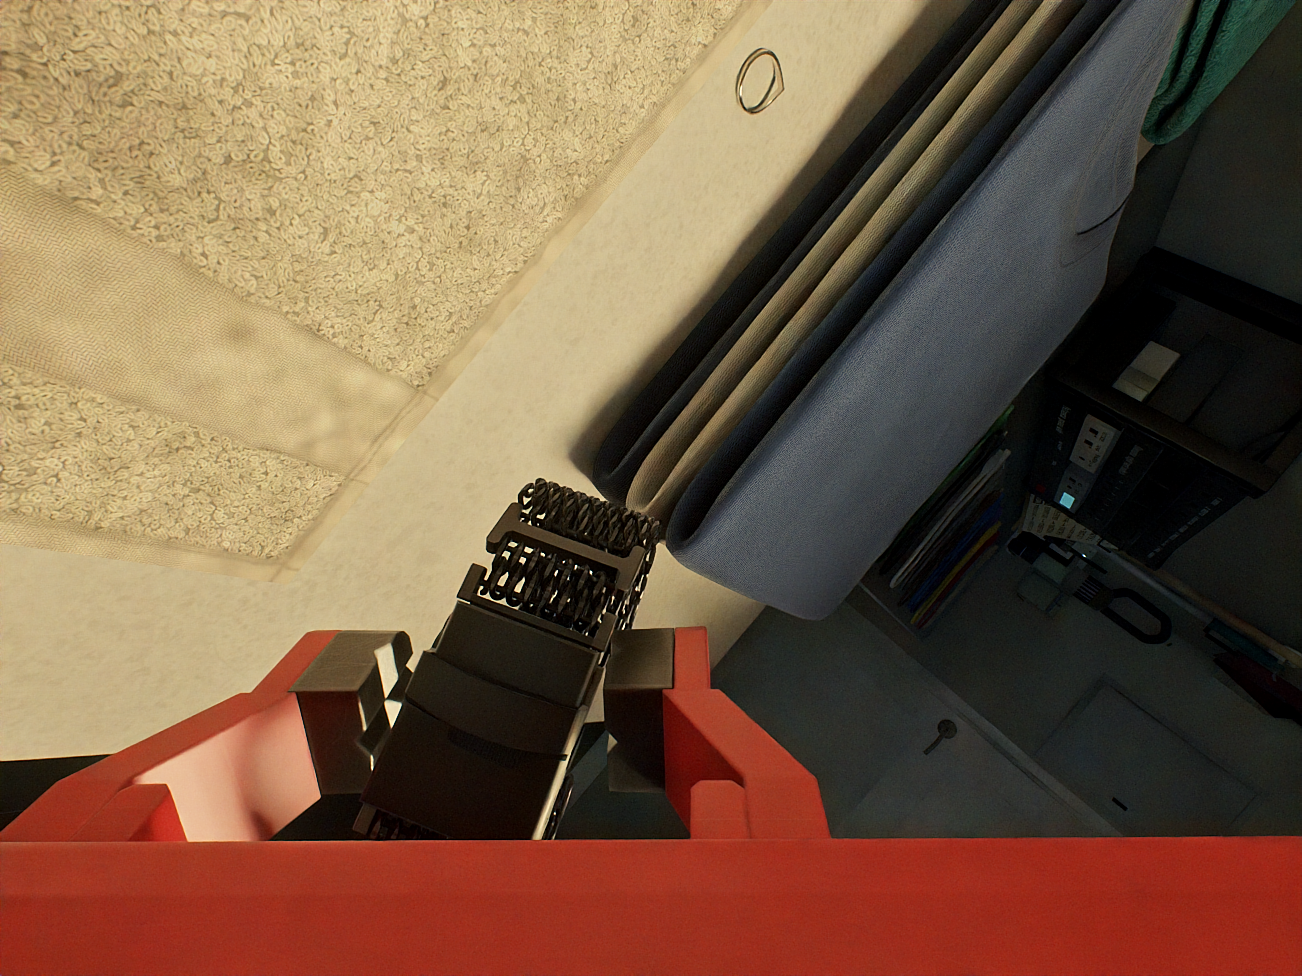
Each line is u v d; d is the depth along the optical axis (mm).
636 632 103
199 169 136
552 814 121
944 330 325
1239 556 1411
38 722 187
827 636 2645
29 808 71
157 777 77
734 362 272
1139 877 54
